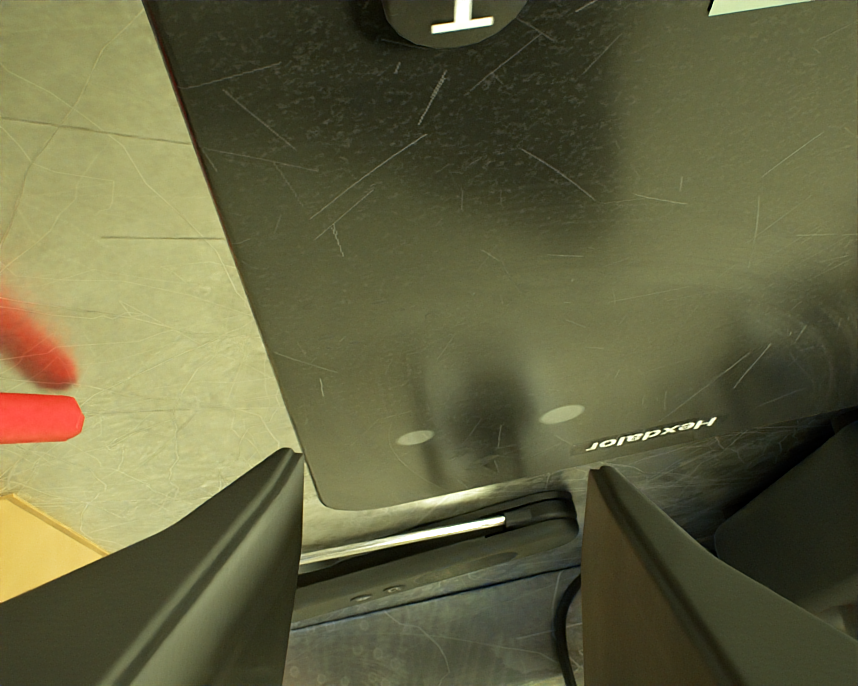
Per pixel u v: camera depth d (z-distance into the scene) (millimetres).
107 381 247
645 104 153
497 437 278
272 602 98
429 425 256
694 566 85
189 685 73
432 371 225
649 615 83
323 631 578
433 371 226
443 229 171
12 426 218
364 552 439
